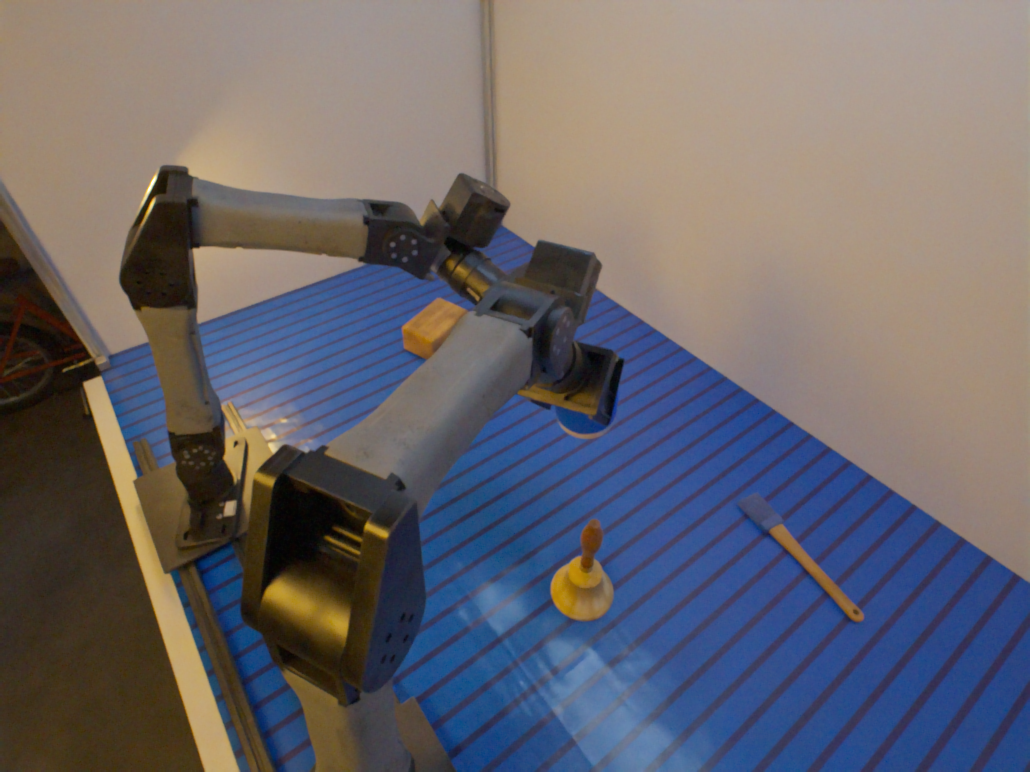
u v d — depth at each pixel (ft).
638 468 3.023
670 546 2.697
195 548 2.585
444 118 4.123
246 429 3.119
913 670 2.305
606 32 3.171
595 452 3.099
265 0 3.105
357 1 3.373
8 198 2.924
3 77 2.671
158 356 2.159
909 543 2.712
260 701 2.216
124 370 3.551
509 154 4.354
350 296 4.113
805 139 2.550
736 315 3.264
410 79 3.819
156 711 4.640
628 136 3.352
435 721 2.168
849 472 3.009
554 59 3.570
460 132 4.264
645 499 2.884
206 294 3.803
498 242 4.650
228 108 3.284
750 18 2.523
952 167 2.160
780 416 3.292
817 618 2.455
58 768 4.359
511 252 4.542
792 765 2.071
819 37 2.337
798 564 2.633
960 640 2.390
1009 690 2.253
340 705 1.111
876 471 2.959
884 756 2.091
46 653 4.961
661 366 3.593
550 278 1.731
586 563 2.333
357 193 4.044
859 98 2.313
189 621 2.437
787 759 2.084
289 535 1.144
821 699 2.227
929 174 2.229
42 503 6.053
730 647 2.367
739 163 2.856
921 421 2.660
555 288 1.669
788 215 2.763
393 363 3.605
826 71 2.368
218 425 2.456
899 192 2.338
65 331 6.682
